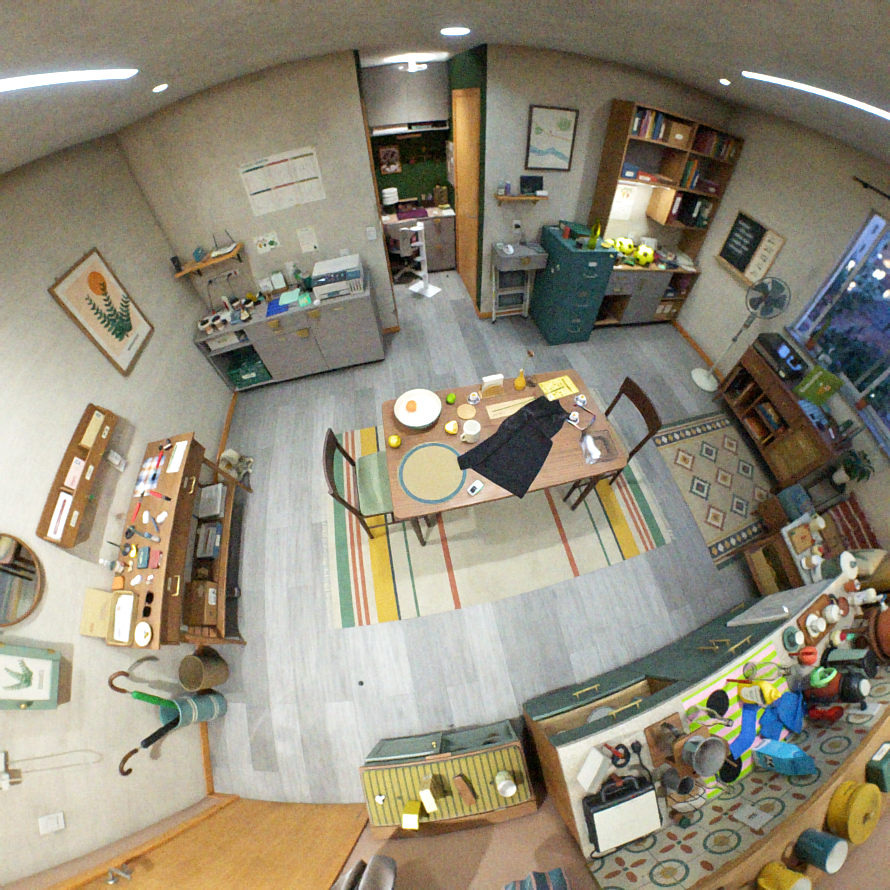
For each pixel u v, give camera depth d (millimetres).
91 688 737
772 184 1538
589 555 1936
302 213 2038
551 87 1534
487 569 1926
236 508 2183
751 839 311
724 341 2633
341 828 884
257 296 2475
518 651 1640
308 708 1445
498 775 950
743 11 251
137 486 1410
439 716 1444
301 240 2217
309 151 1671
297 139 1578
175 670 1286
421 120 2446
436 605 1811
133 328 1493
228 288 2347
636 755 701
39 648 580
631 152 1964
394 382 2839
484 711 1454
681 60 855
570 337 3011
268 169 1685
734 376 2281
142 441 1538
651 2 386
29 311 754
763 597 1407
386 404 1732
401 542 2040
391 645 1680
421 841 782
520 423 1605
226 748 1238
